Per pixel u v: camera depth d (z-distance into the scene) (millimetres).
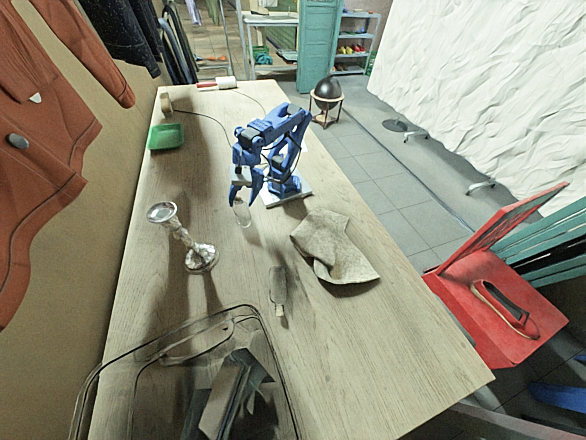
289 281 426
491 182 1662
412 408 310
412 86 1798
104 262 399
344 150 2062
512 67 1153
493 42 1209
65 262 319
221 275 427
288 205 562
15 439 213
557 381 934
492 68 1258
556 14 965
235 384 246
